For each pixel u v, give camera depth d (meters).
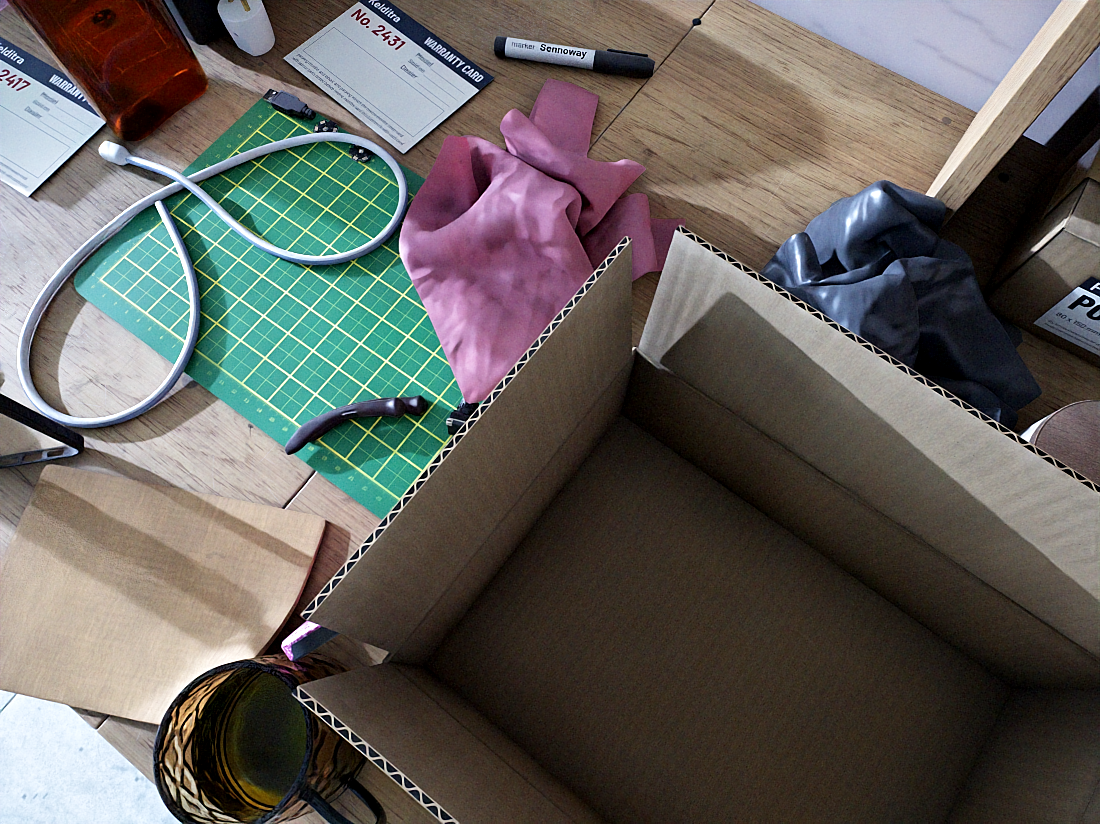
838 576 0.486
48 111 0.628
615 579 0.486
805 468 0.406
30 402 0.538
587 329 0.341
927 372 0.521
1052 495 0.296
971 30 0.585
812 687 0.463
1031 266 0.501
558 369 0.339
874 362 0.304
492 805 0.281
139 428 0.531
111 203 0.598
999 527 0.333
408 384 0.538
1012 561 0.347
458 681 0.465
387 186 0.599
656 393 0.456
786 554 0.492
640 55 0.631
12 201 0.600
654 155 0.611
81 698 0.465
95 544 0.498
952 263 0.486
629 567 0.489
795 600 0.482
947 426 0.305
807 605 0.480
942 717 0.456
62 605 0.485
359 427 0.527
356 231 0.584
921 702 0.459
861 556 0.451
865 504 0.395
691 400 0.431
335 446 0.522
